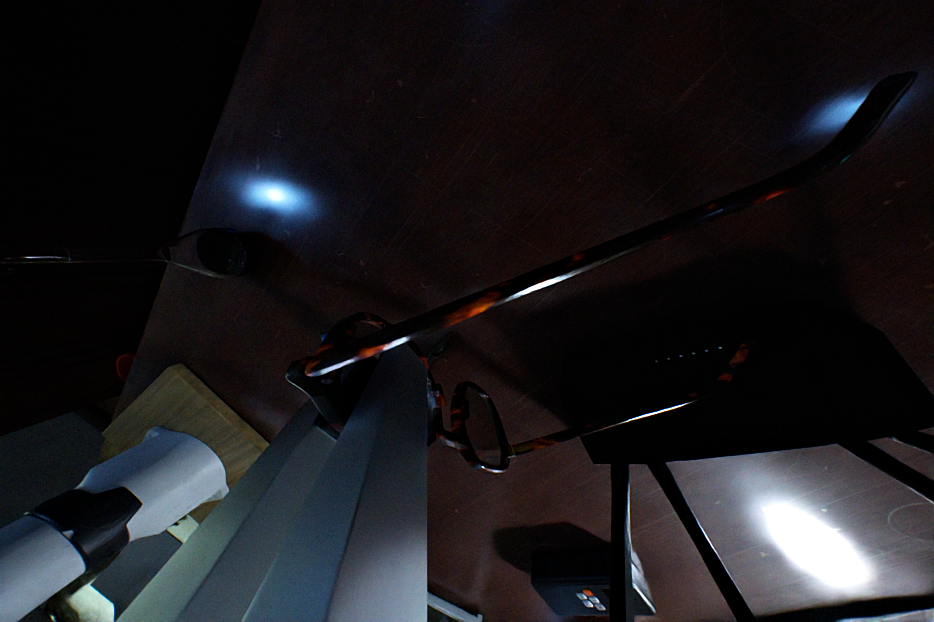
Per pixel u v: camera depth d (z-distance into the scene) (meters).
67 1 0.700
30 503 1.694
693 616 0.313
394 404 0.062
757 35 0.184
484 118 0.237
